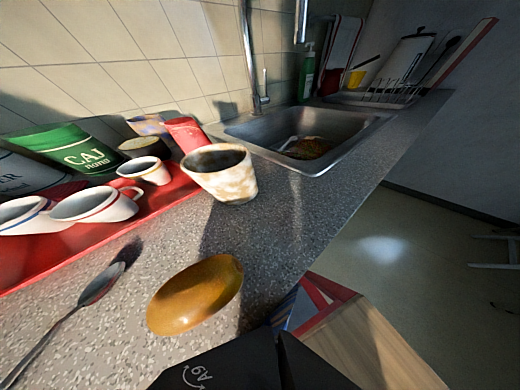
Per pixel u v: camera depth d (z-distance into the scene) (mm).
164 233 174
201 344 102
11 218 167
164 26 287
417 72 682
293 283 127
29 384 94
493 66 551
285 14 418
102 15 237
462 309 655
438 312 653
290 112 596
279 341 59
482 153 742
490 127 664
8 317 122
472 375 523
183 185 240
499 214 889
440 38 571
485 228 934
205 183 138
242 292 124
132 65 293
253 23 382
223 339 104
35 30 211
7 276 141
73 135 229
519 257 797
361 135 340
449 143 795
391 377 141
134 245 165
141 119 333
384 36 666
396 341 159
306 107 586
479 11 495
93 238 173
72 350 104
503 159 711
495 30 501
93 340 108
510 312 630
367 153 282
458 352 565
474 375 523
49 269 135
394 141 312
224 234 168
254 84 438
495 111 623
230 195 166
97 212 150
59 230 181
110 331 111
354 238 940
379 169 241
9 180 215
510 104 588
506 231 865
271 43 447
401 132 343
